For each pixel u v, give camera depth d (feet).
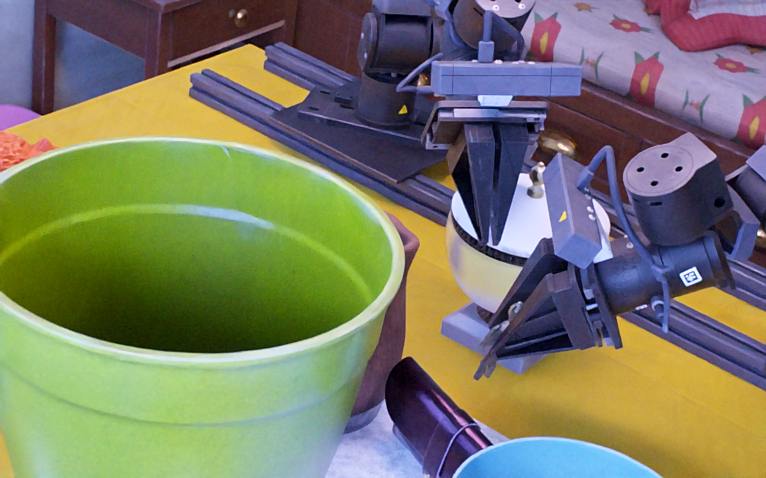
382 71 5.944
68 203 4.003
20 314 3.315
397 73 6.005
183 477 3.471
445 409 4.379
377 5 5.787
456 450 4.303
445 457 4.338
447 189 5.790
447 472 4.331
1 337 3.442
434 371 4.988
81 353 3.298
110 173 4.040
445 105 4.675
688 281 4.433
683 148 4.327
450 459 4.320
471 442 4.278
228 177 4.103
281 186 4.066
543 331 4.582
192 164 4.091
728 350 5.158
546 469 4.117
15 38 10.617
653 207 4.272
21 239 3.908
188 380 3.299
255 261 4.161
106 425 3.397
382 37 5.775
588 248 4.252
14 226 3.870
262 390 3.368
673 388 5.075
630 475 4.062
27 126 6.005
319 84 6.529
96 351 3.258
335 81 6.447
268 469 3.546
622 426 4.869
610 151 4.378
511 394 4.936
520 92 4.543
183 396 3.323
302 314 4.125
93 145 3.982
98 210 4.067
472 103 4.693
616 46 9.920
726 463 4.779
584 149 10.122
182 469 3.455
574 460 4.106
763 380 5.112
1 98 10.739
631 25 10.164
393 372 4.548
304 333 4.128
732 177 4.547
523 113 4.729
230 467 3.483
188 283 4.210
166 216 4.136
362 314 3.466
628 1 10.510
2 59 10.602
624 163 9.943
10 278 3.880
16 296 3.918
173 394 3.318
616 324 4.527
